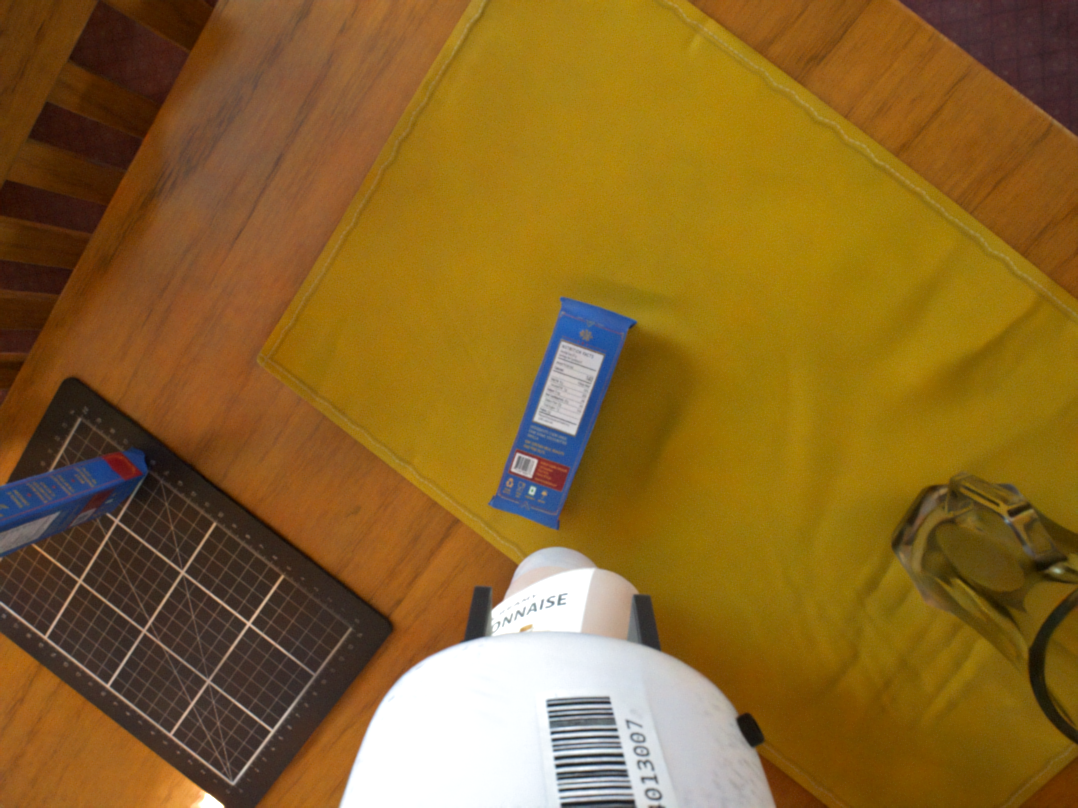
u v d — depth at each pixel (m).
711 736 0.092
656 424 0.292
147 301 0.318
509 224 0.286
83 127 1.089
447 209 0.289
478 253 0.290
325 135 0.292
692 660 0.308
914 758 0.301
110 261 0.317
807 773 0.309
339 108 0.289
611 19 0.266
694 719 0.094
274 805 0.358
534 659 0.099
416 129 0.285
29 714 0.372
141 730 0.359
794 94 0.261
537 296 0.290
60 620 0.354
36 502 0.265
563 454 0.277
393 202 0.292
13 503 0.257
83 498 0.287
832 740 0.305
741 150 0.268
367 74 0.285
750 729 0.099
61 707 0.368
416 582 0.323
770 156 0.266
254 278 0.308
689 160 0.271
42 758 0.376
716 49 0.263
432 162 0.286
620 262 0.282
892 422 0.277
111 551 0.342
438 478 0.311
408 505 0.316
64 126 1.094
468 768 0.082
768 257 0.273
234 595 0.336
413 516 0.317
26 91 0.291
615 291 0.284
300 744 0.346
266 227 0.303
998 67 0.887
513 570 0.314
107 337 0.324
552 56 0.272
